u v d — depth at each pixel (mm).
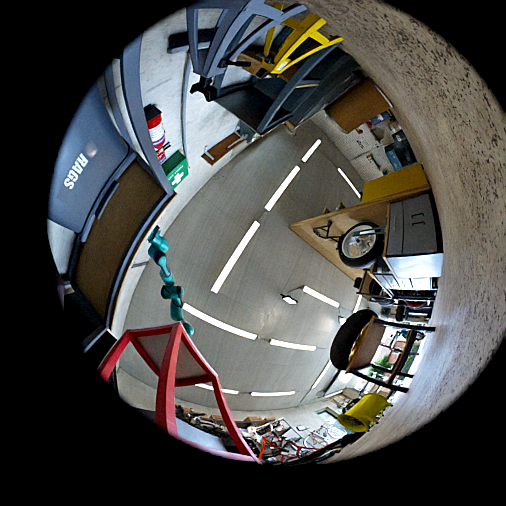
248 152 2705
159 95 274
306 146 3749
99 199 116
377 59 113
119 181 343
